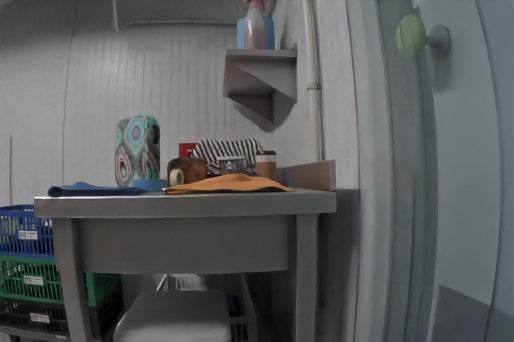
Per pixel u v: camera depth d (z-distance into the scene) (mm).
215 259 640
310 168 726
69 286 570
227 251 643
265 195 582
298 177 837
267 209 582
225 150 1270
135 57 1668
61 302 1177
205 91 1710
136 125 863
